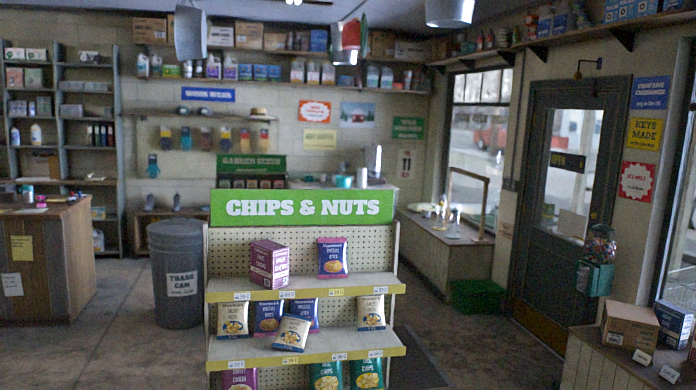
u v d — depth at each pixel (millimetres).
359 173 5473
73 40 4938
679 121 2635
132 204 5423
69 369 3045
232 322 1940
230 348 1871
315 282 1945
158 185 5450
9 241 3435
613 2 2852
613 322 2476
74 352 3257
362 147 5944
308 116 5701
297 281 1946
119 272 4838
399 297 4567
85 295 4021
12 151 4865
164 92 5265
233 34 5315
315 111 5709
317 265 2038
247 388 1986
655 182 2694
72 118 4876
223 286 1852
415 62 5673
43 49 4886
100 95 5112
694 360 2327
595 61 3115
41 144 4899
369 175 5763
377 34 5455
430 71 5955
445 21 2177
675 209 2694
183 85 5298
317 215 1999
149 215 5493
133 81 5164
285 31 5443
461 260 4424
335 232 2027
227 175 3802
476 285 4489
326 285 1918
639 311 2551
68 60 4965
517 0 3781
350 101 5790
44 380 2903
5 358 3113
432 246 4765
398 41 5781
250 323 2018
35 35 4840
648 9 2531
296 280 1957
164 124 5311
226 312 1943
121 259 5226
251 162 3904
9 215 3338
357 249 2067
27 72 4705
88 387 2867
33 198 3761
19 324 3557
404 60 5573
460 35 4781
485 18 4573
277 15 4953
